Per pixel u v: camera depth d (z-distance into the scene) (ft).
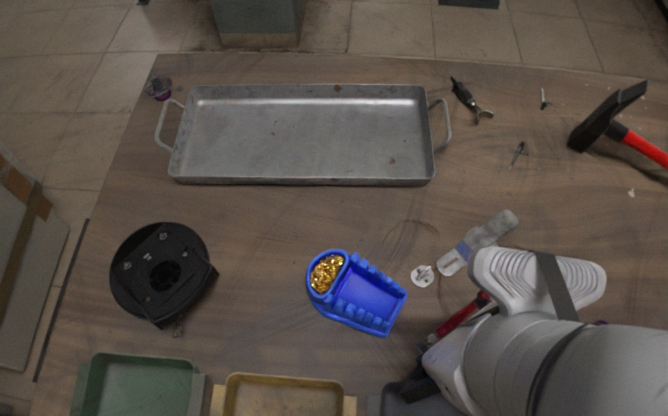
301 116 2.175
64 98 6.325
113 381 1.569
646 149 1.793
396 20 6.813
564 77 2.266
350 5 7.054
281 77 2.332
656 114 2.121
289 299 1.723
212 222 1.910
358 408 1.509
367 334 1.641
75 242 5.073
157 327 1.685
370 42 6.565
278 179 1.913
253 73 2.358
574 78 2.261
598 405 0.345
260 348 1.632
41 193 4.514
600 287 0.848
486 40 6.518
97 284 1.784
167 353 1.632
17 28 7.403
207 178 1.927
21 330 4.227
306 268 1.785
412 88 2.138
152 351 1.637
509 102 2.184
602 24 6.706
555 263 0.853
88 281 1.792
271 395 1.532
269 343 1.640
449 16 6.833
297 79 2.319
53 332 1.683
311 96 2.208
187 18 7.101
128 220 1.934
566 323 0.682
